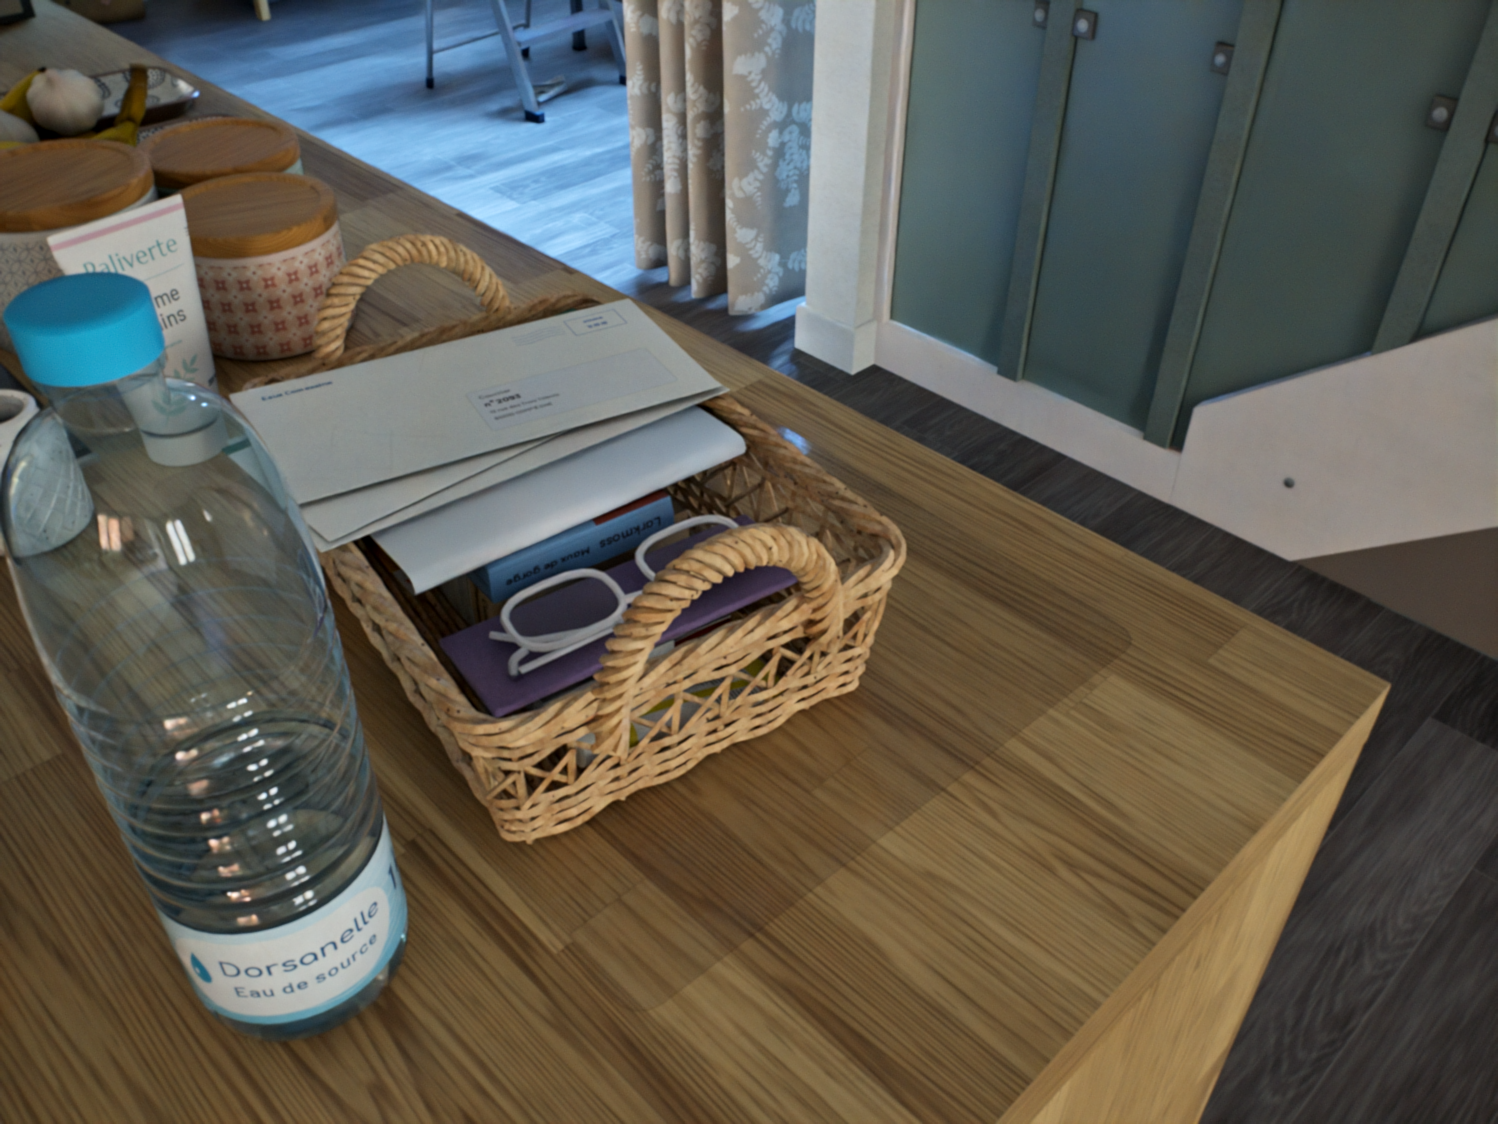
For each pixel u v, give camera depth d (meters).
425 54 4.292
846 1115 0.437
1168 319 2.124
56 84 1.010
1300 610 2.040
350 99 3.931
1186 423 2.187
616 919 0.500
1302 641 0.631
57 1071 0.448
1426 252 1.765
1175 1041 0.634
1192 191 1.994
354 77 4.098
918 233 2.437
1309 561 2.117
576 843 0.529
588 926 0.497
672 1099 0.441
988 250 2.334
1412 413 1.878
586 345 0.677
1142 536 2.193
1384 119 1.745
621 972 0.481
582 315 0.704
